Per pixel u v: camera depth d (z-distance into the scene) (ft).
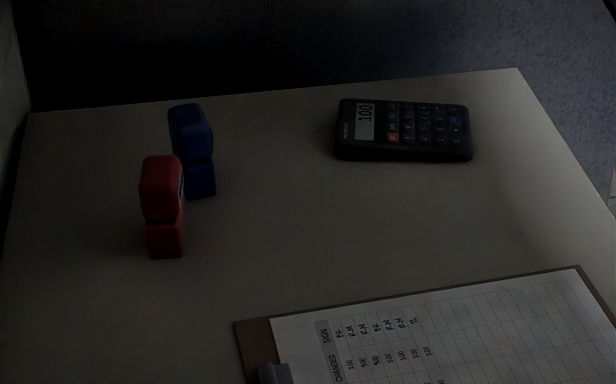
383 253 3.062
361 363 2.660
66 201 3.327
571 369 2.624
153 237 3.009
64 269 3.038
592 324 2.761
